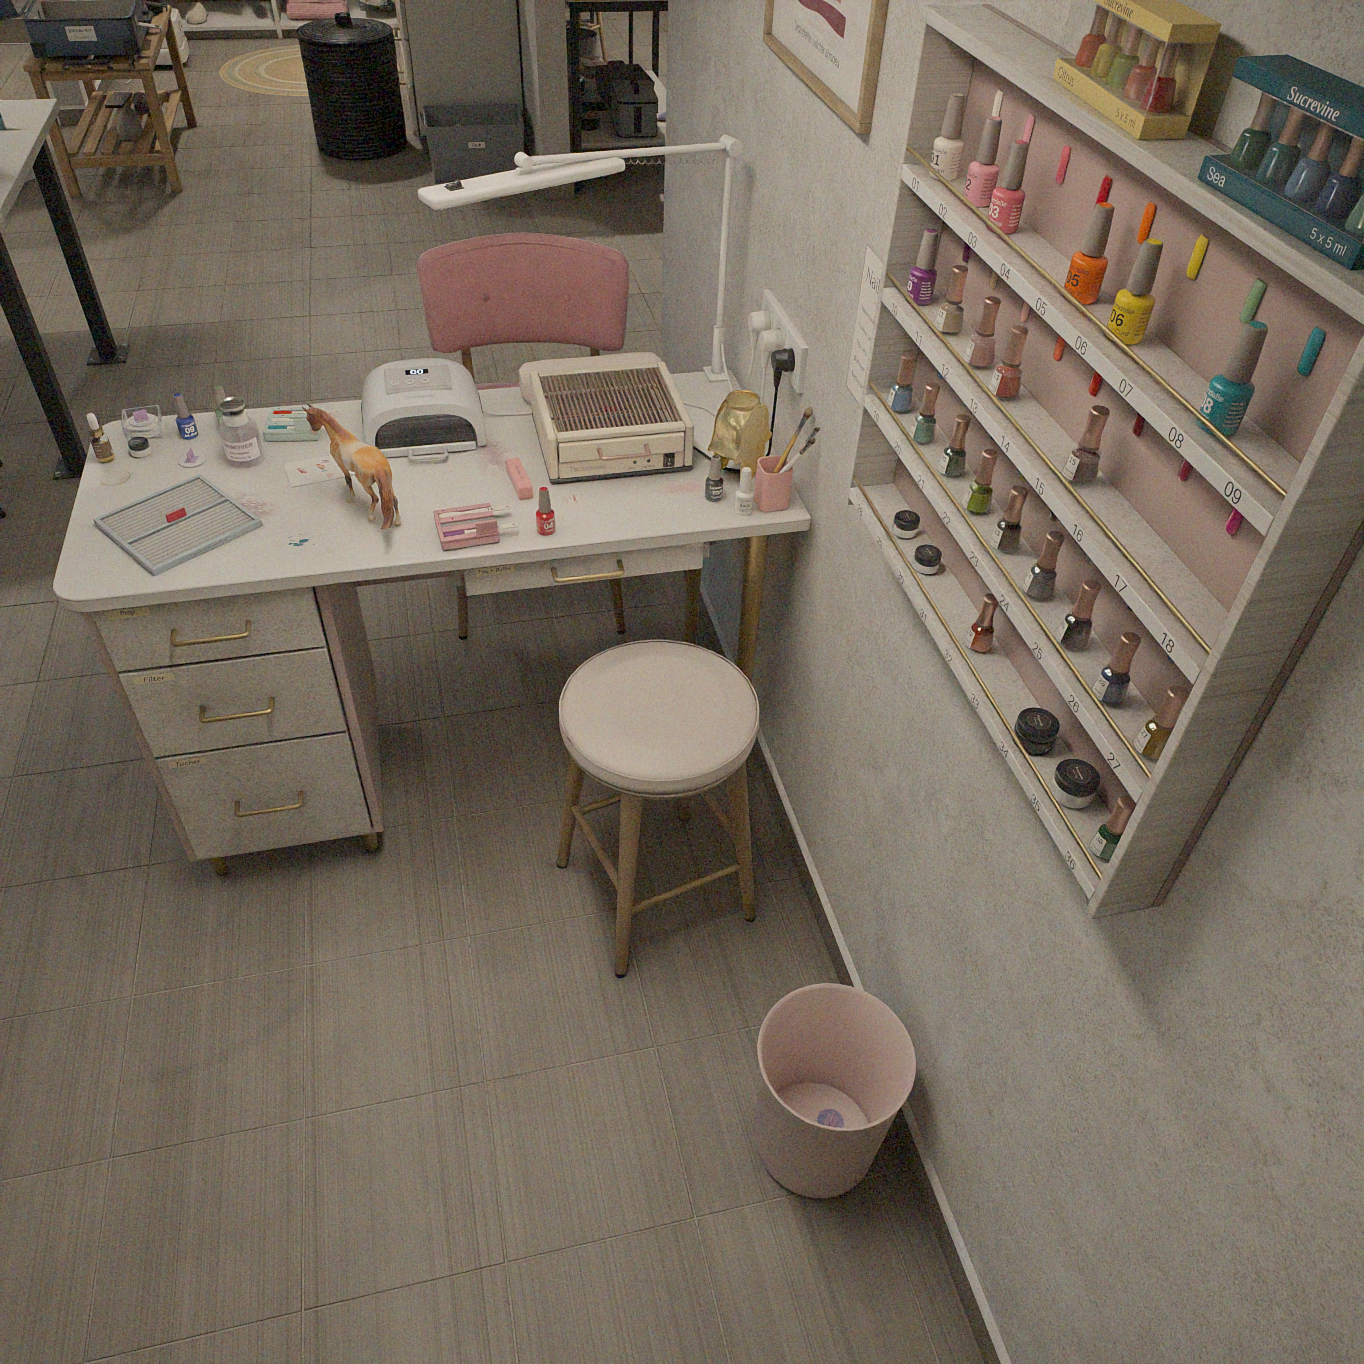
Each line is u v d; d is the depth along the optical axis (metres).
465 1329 1.647
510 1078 1.932
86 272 3.488
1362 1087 0.843
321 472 1.908
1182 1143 1.085
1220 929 0.983
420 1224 1.751
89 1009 1.994
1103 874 1.019
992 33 1.056
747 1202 1.796
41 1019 1.976
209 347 3.767
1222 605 0.905
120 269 4.173
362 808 2.112
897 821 1.716
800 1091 1.930
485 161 4.889
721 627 2.685
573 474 1.902
